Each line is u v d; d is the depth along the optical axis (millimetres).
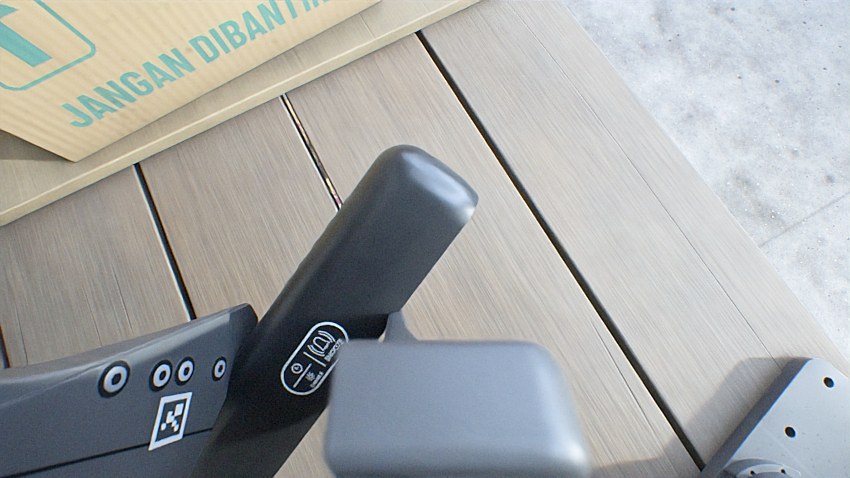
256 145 272
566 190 257
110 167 261
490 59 285
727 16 1181
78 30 193
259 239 254
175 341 101
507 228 252
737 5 1191
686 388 224
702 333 232
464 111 275
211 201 262
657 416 221
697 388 224
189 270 250
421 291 243
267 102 281
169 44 225
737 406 221
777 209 1020
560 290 241
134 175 269
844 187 1031
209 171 268
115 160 258
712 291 238
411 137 271
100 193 266
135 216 261
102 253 254
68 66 205
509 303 239
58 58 199
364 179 123
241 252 252
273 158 269
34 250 256
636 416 221
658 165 261
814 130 1076
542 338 234
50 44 192
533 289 241
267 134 274
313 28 273
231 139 274
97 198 265
